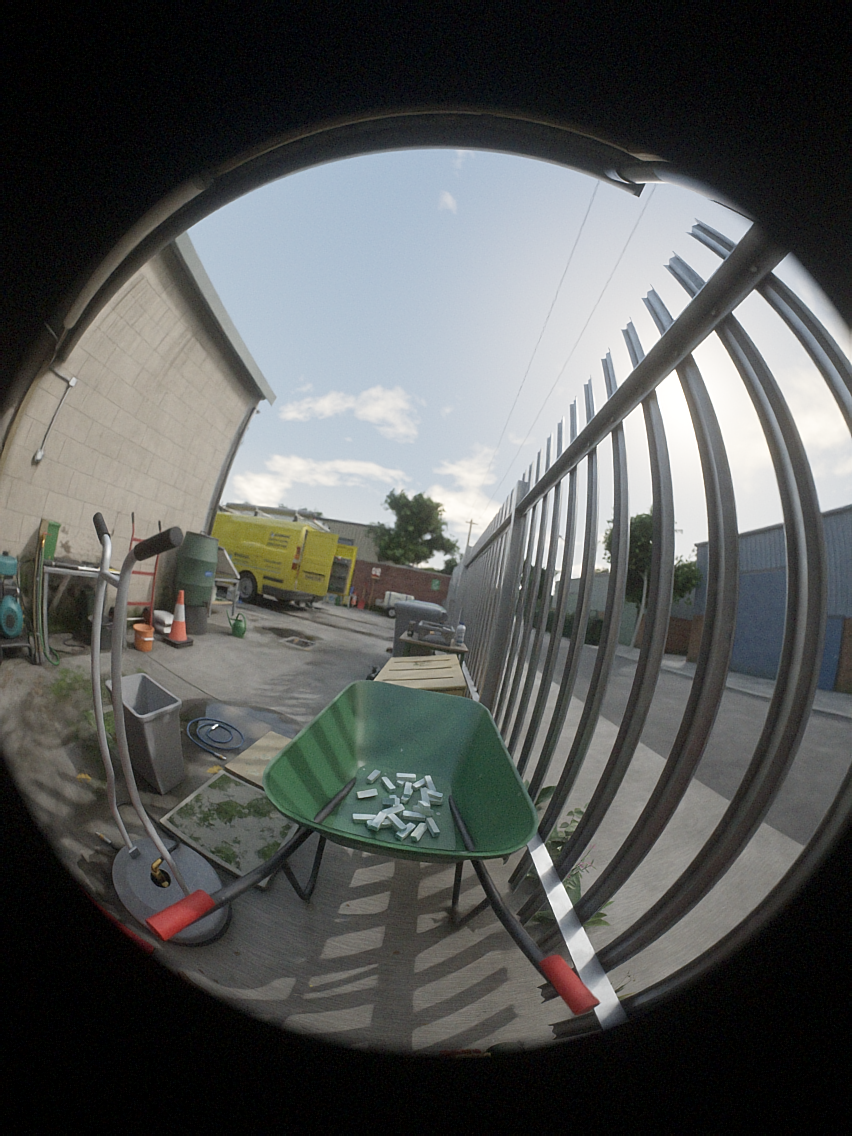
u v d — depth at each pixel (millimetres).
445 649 2177
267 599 6609
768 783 90
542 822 552
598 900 216
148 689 633
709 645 281
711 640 280
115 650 214
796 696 103
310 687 2108
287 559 5202
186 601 2151
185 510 2241
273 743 1124
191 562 2159
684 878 111
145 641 1350
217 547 2511
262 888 320
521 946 137
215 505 2694
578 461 844
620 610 535
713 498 297
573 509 889
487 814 544
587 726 547
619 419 574
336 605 9280
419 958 225
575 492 889
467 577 4348
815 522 102
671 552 404
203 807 500
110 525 1198
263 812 643
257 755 971
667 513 417
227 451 2684
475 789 686
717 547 290
